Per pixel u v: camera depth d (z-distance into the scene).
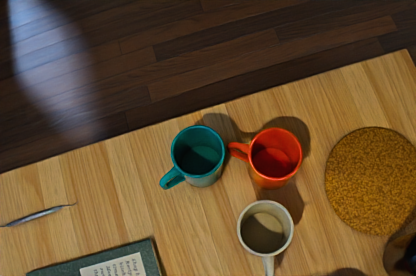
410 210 0.692
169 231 0.722
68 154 0.775
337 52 1.742
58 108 1.754
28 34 1.879
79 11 1.892
